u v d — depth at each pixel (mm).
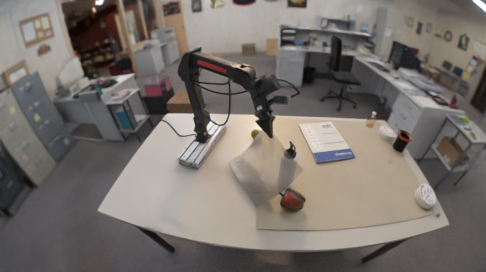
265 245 504
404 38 4331
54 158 1684
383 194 595
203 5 4764
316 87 3209
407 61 1888
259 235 533
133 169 782
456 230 791
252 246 503
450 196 1082
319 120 1050
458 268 526
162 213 600
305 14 4623
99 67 6386
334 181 684
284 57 2864
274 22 4912
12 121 1014
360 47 2837
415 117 1332
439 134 1324
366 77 2797
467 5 1573
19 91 1086
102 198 1388
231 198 657
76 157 1859
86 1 3056
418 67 1894
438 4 2856
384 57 4483
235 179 732
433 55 4094
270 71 4003
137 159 840
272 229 545
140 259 983
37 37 1435
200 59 605
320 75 3541
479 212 778
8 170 963
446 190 1152
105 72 5745
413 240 904
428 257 743
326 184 676
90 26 5141
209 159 833
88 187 1478
